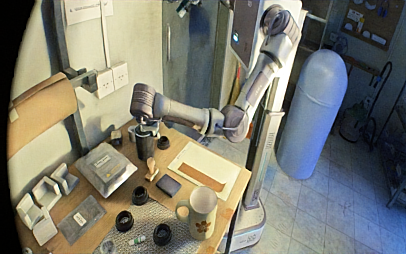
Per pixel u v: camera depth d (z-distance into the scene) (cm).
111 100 93.9
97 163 76.5
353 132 290.4
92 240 63.2
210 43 187.8
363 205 215.4
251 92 71.3
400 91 266.4
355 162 266.9
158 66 118.0
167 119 62.8
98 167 75.5
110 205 73.2
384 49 278.9
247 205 150.5
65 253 58.0
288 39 69.7
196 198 73.4
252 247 161.0
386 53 281.1
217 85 214.5
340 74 170.9
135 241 65.3
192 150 101.1
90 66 78.2
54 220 63.7
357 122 280.4
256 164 131.6
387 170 246.4
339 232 185.8
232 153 231.2
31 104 44.1
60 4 55.5
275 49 69.1
